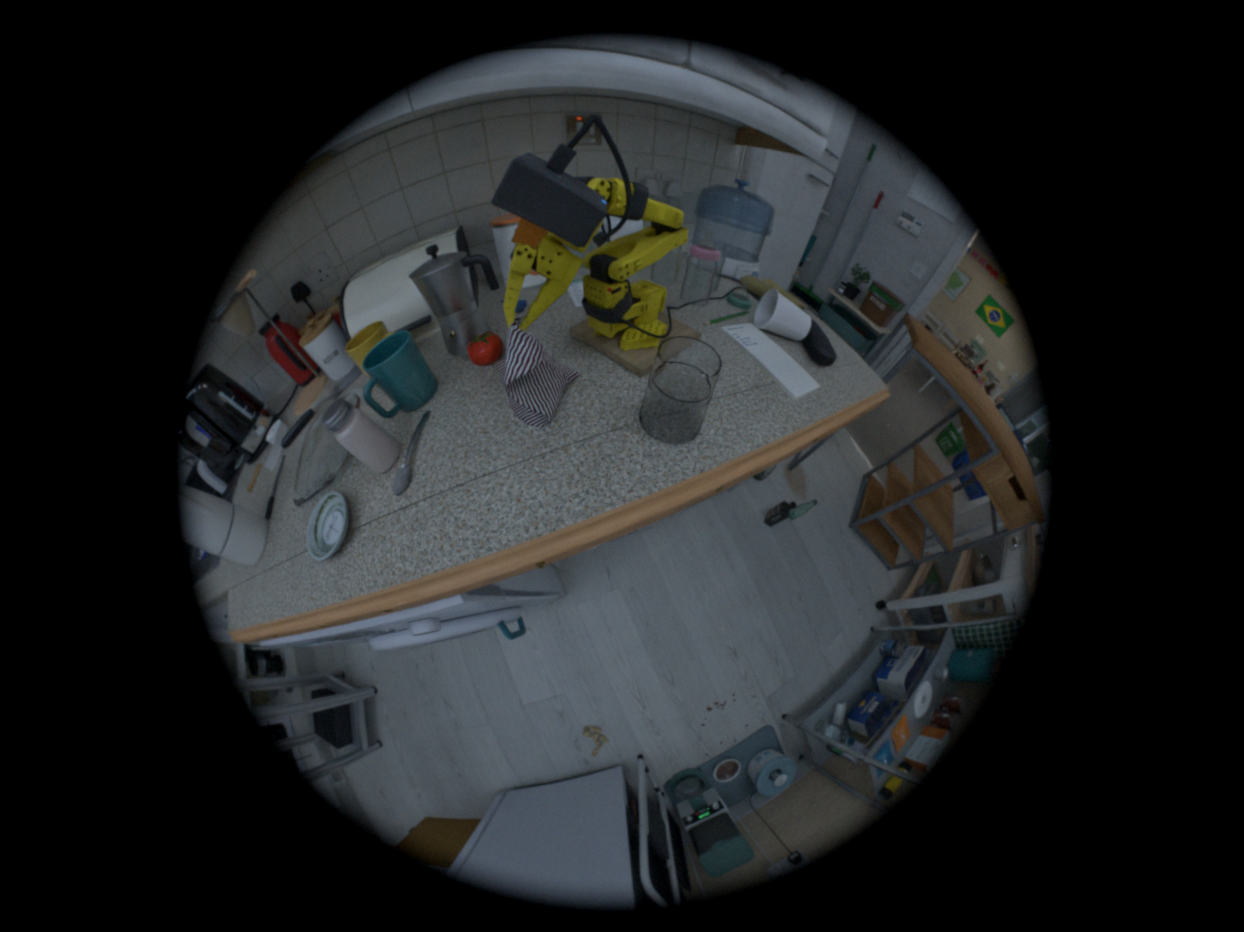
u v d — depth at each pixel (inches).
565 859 8.11
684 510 47.19
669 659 35.08
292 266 7.79
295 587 6.89
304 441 11.29
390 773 18.19
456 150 8.79
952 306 58.55
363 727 19.73
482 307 17.53
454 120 6.36
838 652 32.90
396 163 7.18
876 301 30.10
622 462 10.89
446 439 11.29
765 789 18.65
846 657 32.10
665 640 36.60
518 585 19.35
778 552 43.26
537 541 9.21
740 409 12.54
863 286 35.39
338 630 8.25
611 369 13.55
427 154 7.92
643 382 13.13
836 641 34.04
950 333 67.35
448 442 11.21
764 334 15.91
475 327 13.54
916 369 89.12
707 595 40.01
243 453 8.65
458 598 10.12
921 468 31.53
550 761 25.76
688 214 21.11
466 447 11.09
